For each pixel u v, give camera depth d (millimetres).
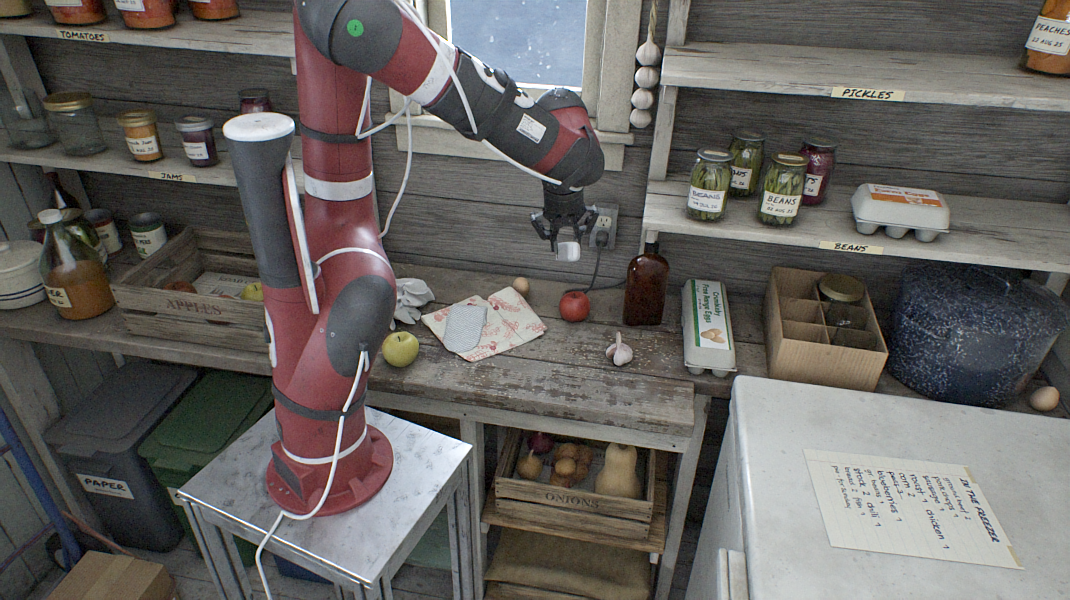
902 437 1216
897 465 1159
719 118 1472
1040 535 1050
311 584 1987
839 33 1338
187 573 2012
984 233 1292
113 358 2144
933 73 1179
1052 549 1030
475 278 1746
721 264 1662
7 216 1737
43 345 1887
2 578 1858
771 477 1132
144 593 1752
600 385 1407
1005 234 1290
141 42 1306
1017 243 1261
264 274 911
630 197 1611
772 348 1434
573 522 1632
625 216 1644
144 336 1518
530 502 1660
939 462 1169
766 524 1054
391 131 1636
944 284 1362
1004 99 1077
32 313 1583
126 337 1514
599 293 1698
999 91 1095
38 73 1698
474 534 1341
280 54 1264
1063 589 975
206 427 1848
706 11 1361
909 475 1141
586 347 1514
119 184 1881
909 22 1306
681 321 1604
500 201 1683
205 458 1765
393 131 1635
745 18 1355
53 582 1985
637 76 1348
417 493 1123
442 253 1802
